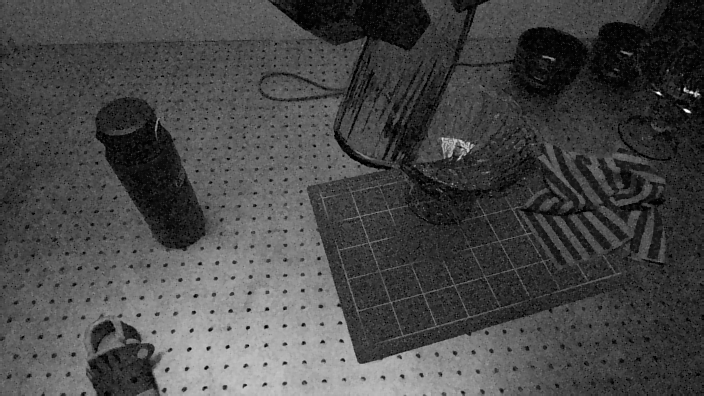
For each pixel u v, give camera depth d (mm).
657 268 665
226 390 547
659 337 602
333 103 851
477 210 714
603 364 579
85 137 781
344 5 163
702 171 782
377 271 646
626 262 667
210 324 594
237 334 588
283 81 884
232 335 587
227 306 610
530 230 695
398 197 724
